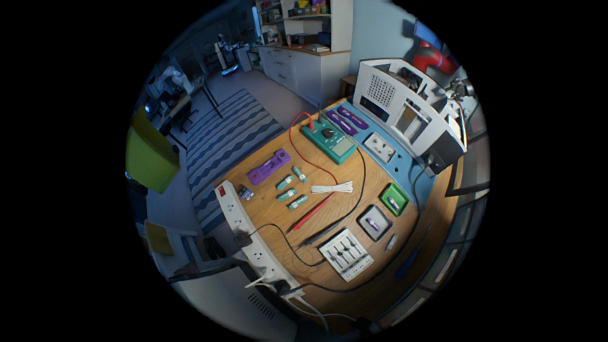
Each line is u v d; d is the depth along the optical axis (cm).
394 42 53.2
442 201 26.2
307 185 33.2
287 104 169.8
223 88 230.0
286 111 163.0
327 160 36.0
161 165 101.4
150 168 82.8
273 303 25.9
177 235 64.8
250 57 228.5
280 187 32.1
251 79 226.3
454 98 20.7
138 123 43.8
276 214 30.3
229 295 16.5
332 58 93.7
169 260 34.0
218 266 37.3
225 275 22.7
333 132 34.6
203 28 139.9
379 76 27.2
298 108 164.1
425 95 29.3
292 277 22.3
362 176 33.2
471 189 14.4
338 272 21.7
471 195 17.3
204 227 100.5
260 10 80.7
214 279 17.6
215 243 89.8
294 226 27.7
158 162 94.5
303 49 94.1
